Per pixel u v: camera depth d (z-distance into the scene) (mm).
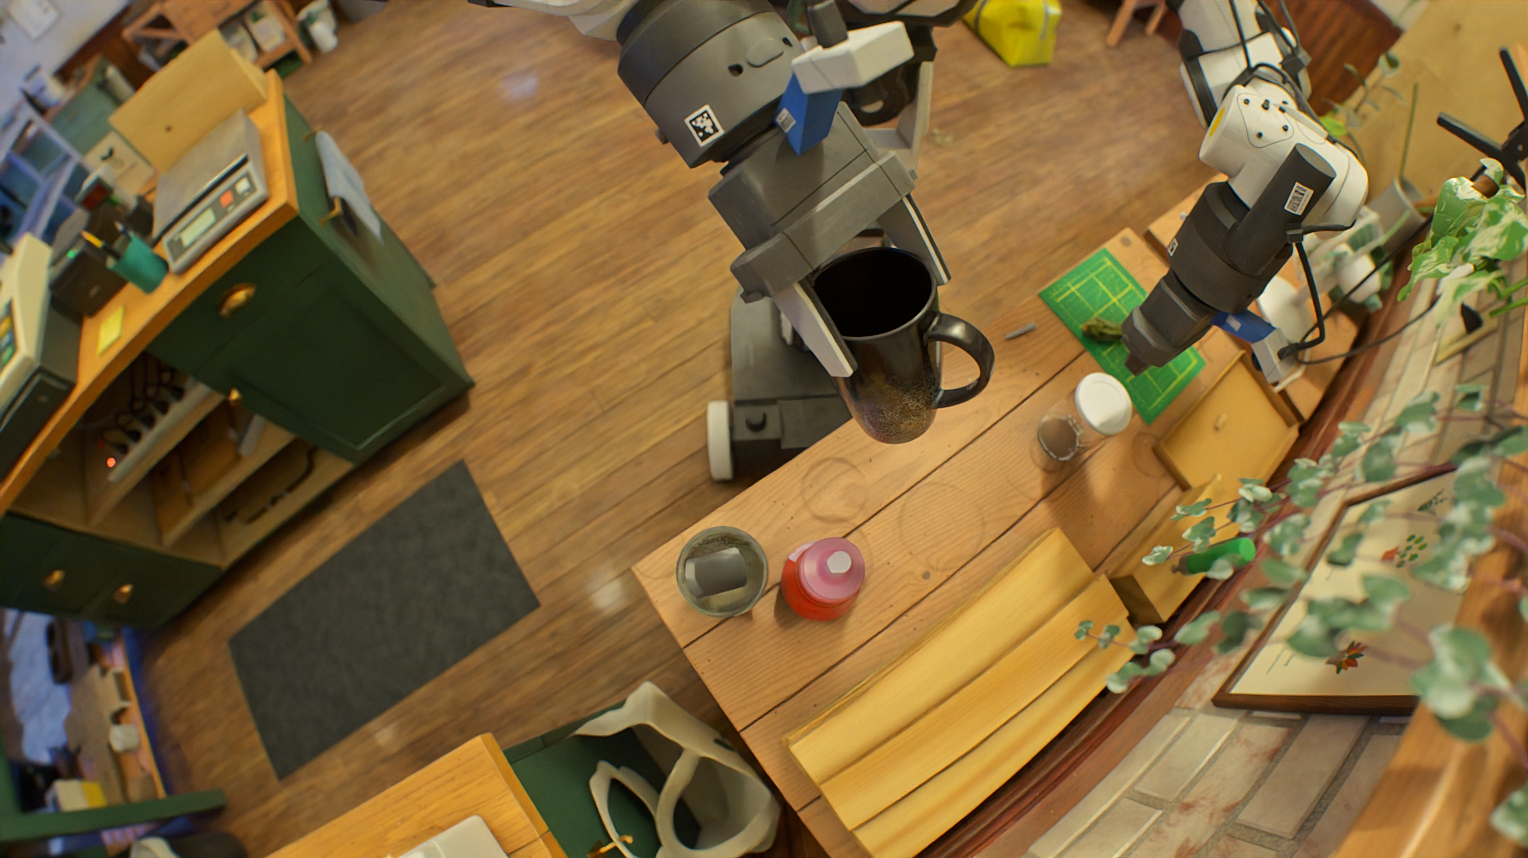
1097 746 467
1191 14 388
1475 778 55
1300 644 94
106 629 1121
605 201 1838
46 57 1316
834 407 1367
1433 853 52
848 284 363
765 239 280
